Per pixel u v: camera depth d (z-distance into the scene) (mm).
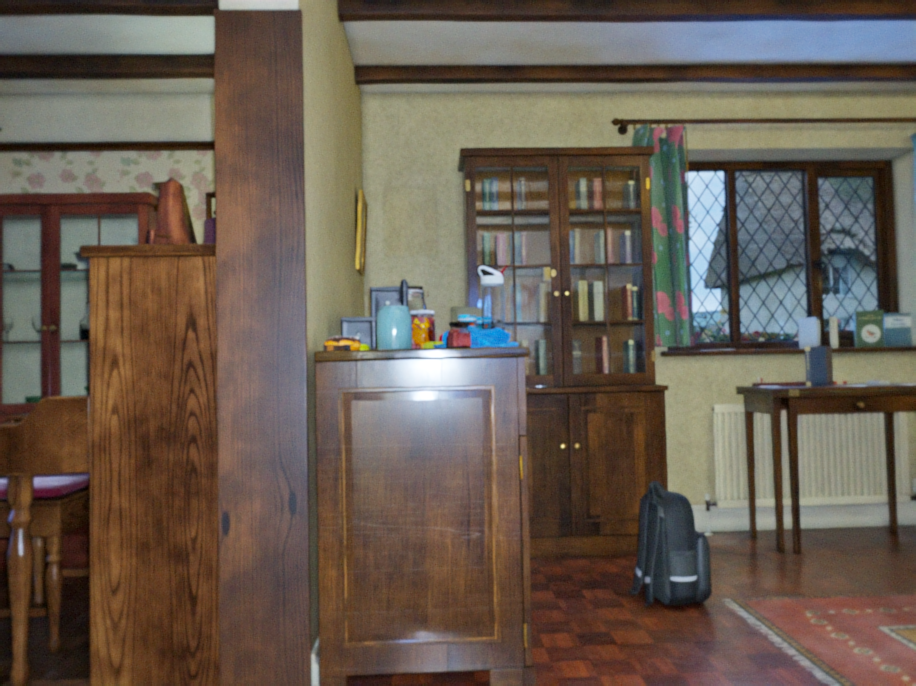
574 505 3424
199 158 3829
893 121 3858
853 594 2777
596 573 3138
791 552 3410
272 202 1922
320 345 2239
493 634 1947
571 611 2665
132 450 1971
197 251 1988
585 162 3590
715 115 3963
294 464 1899
